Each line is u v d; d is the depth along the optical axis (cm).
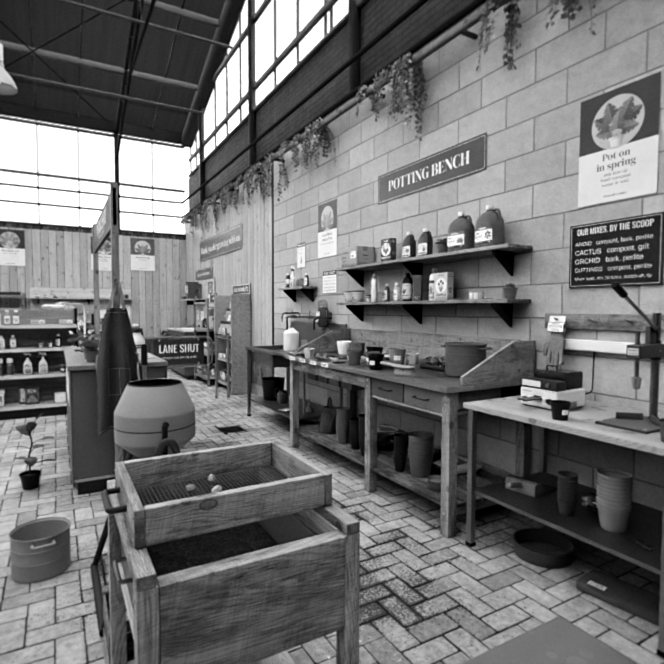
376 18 463.1
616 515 213.0
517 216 315.4
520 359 296.9
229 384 718.4
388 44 447.6
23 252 955.6
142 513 108.7
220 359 786.9
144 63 893.6
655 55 241.5
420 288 378.0
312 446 462.4
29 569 230.1
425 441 320.0
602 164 265.3
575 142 279.4
